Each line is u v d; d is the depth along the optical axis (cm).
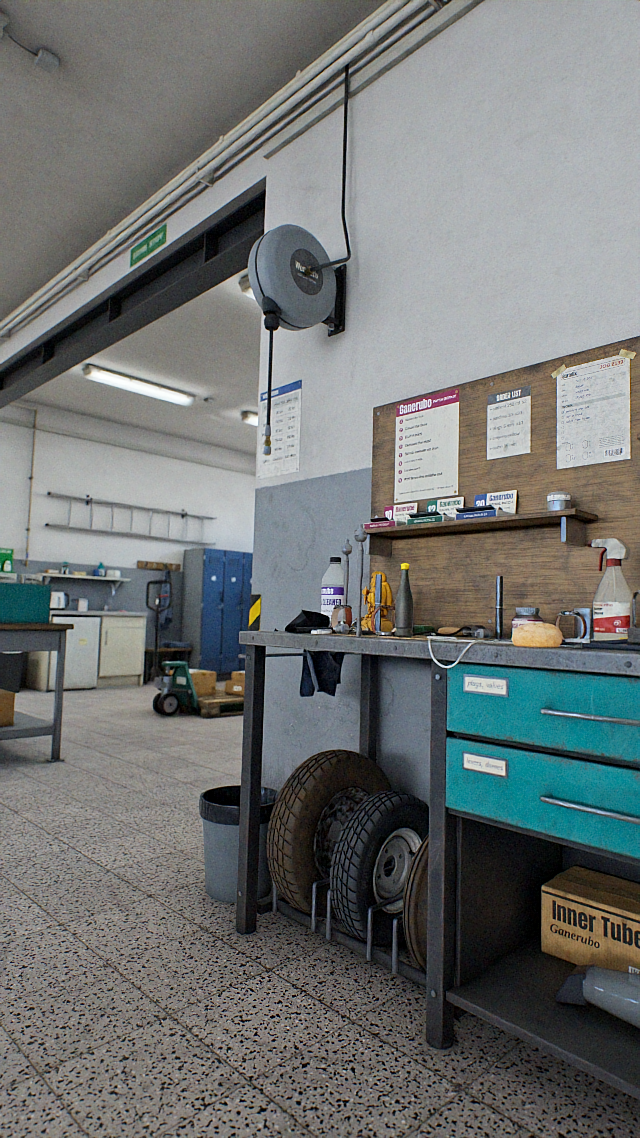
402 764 232.8
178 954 182.3
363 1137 120.0
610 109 196.1
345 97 272.0
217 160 329.1
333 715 258.3
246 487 1022.8
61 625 411.3
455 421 223.8
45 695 716.7
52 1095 128.2
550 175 208.6
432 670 154.0
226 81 308.5
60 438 822.9
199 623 899.0
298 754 270.7
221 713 608.5
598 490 187.3
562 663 129.8
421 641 154.6
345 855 178.9
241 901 196.7
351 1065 139.2
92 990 164.0
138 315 423.9
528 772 134.5
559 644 138.5
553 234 206.4
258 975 172.9
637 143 189.6
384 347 253.5
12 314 540.1
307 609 273.3
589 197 198.8
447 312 233.3
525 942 168.4
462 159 233.6
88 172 375.5
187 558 931.7
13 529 780.0
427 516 214.4
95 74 306.6
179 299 400.6
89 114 331.5
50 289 477.7
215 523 980.2
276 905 200.5
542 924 165.4
